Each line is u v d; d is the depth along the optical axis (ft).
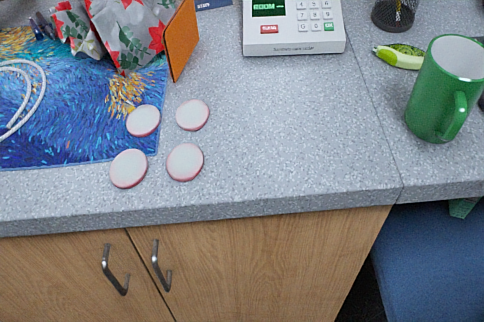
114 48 1.687
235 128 1.575
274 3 1.908
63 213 1.360
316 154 1.462
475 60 1.356
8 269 1.806
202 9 2.178
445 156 1.419
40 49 2.012
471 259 2.641
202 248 1.761
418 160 1.415
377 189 1.355
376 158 1.432
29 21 2.134
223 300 2.307
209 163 1.465
